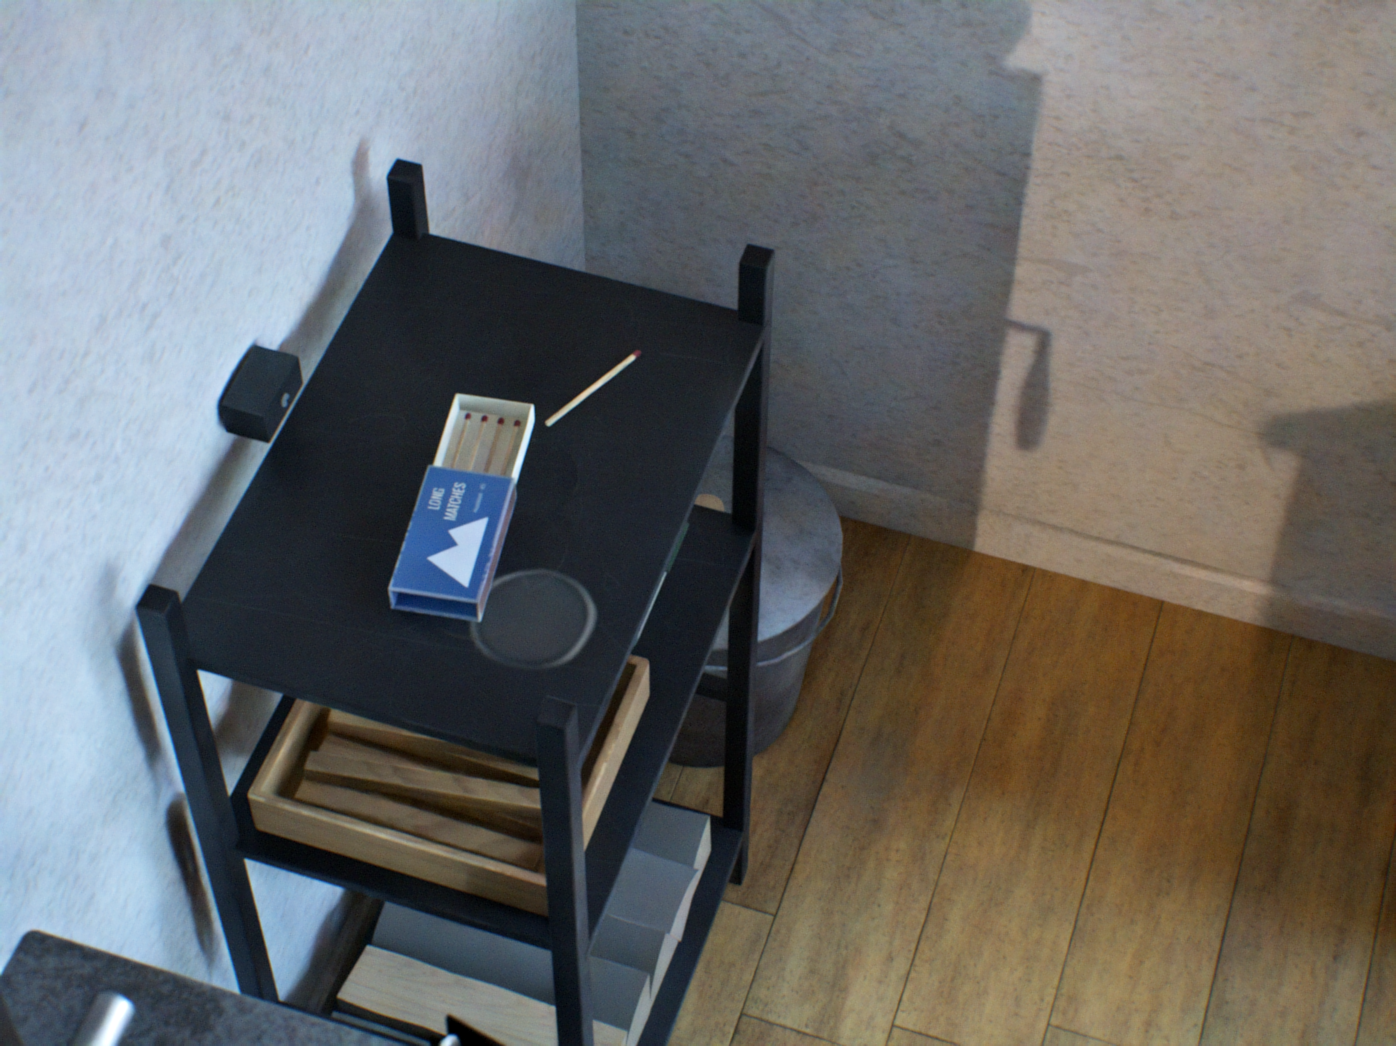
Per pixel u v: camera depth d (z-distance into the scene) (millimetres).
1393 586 2620
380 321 1890
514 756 1659
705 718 2508
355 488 1791
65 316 1533
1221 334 2432
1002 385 2583
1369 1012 2434
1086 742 2623
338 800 1888
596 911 1857
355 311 1896
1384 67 2140
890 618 2720
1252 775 2599
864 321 2578
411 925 2299
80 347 1564
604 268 2645
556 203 2491
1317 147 2227
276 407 1798
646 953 2292
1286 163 2251
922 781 2592
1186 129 2259
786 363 2664
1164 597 2732
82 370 1574
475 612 1723
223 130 1687
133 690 1780
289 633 1713
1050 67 2256
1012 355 2546
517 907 1859
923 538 2787
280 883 2201
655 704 1970
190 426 1759
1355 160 2224
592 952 2305
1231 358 2451
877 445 2716
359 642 1709
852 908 2501
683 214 2547
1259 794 2585
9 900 1669
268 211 1796
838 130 2394
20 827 1657
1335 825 2562
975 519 2736
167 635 1665
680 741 2555
